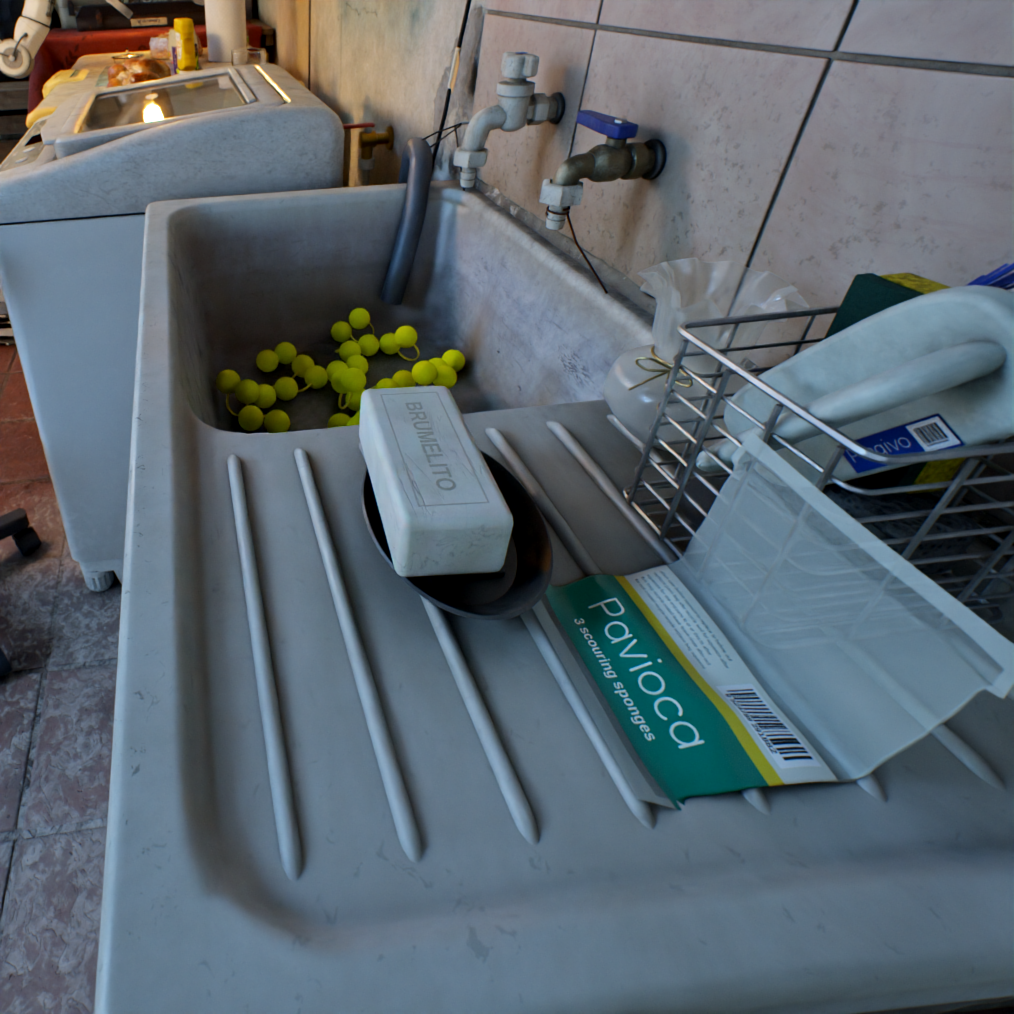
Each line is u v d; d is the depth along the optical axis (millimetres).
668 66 554
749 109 480
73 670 1305
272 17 2675
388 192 941
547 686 312
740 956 220
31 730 1205
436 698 310
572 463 450
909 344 274
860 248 411
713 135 514
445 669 322
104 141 1002
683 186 549
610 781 276
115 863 248
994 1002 341
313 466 459
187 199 939
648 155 565
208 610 359
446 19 1010
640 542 387
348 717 304
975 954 222
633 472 439
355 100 1565
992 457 326
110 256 1053
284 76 1276
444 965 219
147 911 235
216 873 247
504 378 793
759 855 253
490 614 320
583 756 284
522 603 326
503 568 363
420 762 285
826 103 425
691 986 215
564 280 692
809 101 436
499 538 323
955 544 329
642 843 256
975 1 349
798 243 451
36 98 2581
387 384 803
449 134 1041
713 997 215
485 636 337
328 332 977
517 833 261
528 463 452
